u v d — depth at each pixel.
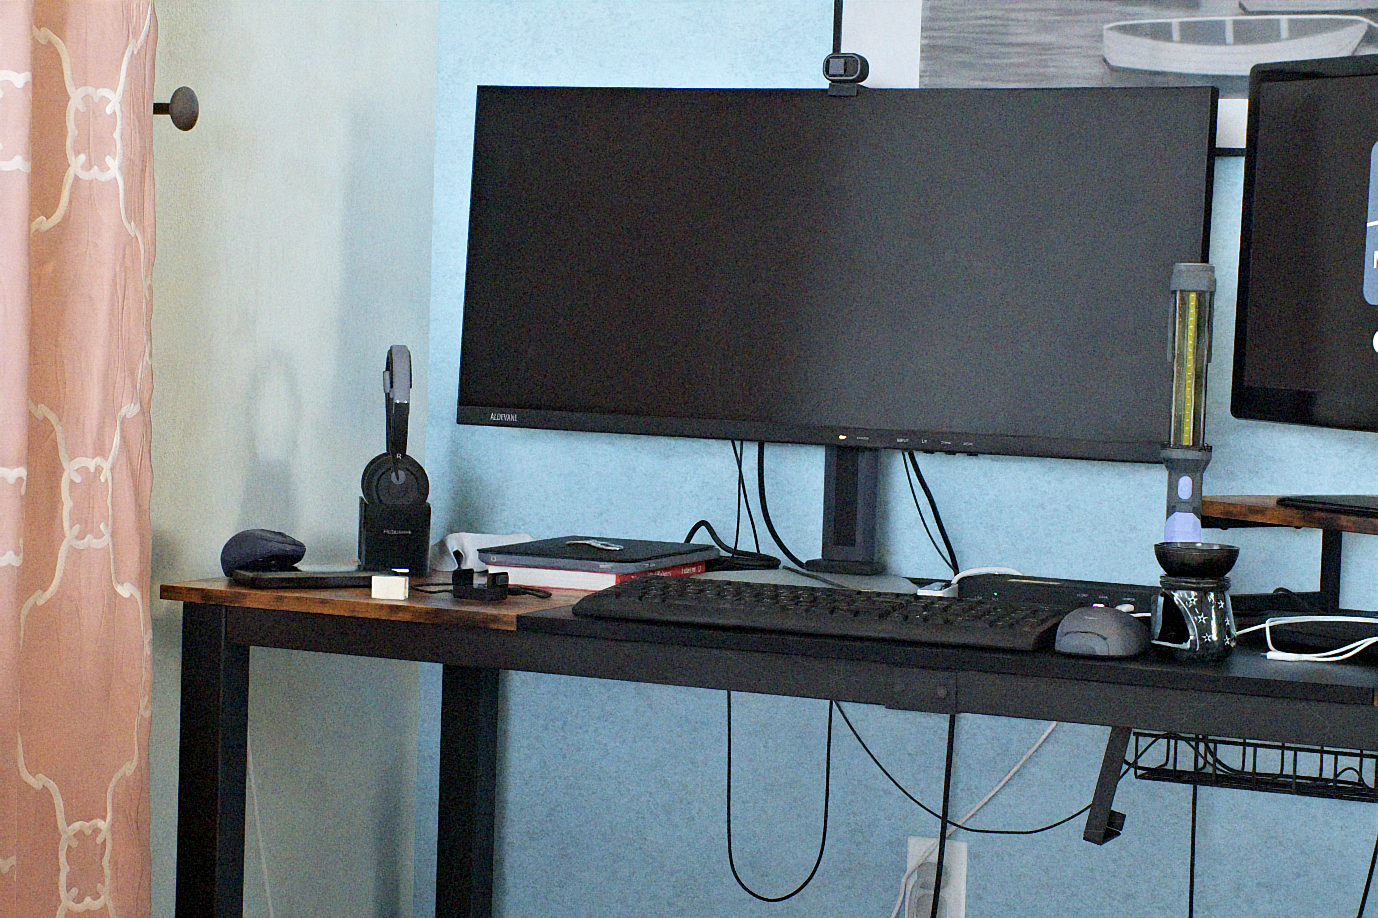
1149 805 3.225
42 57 2.715
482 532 3.556
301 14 3.281
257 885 3.294
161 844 3.121
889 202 3.070
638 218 3.187
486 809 3.455
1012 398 3.001
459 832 3.440
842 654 2.651
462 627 2.828
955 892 3.316
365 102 3.414
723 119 3.152
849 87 3.088
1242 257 2.962
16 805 2.628
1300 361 2.887
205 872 2.954
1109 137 2.960
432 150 3.560
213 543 3.179
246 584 2.945
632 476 3.471
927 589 2.976
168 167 3.067
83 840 2.803
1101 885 3.251
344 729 3.446
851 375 3.083
